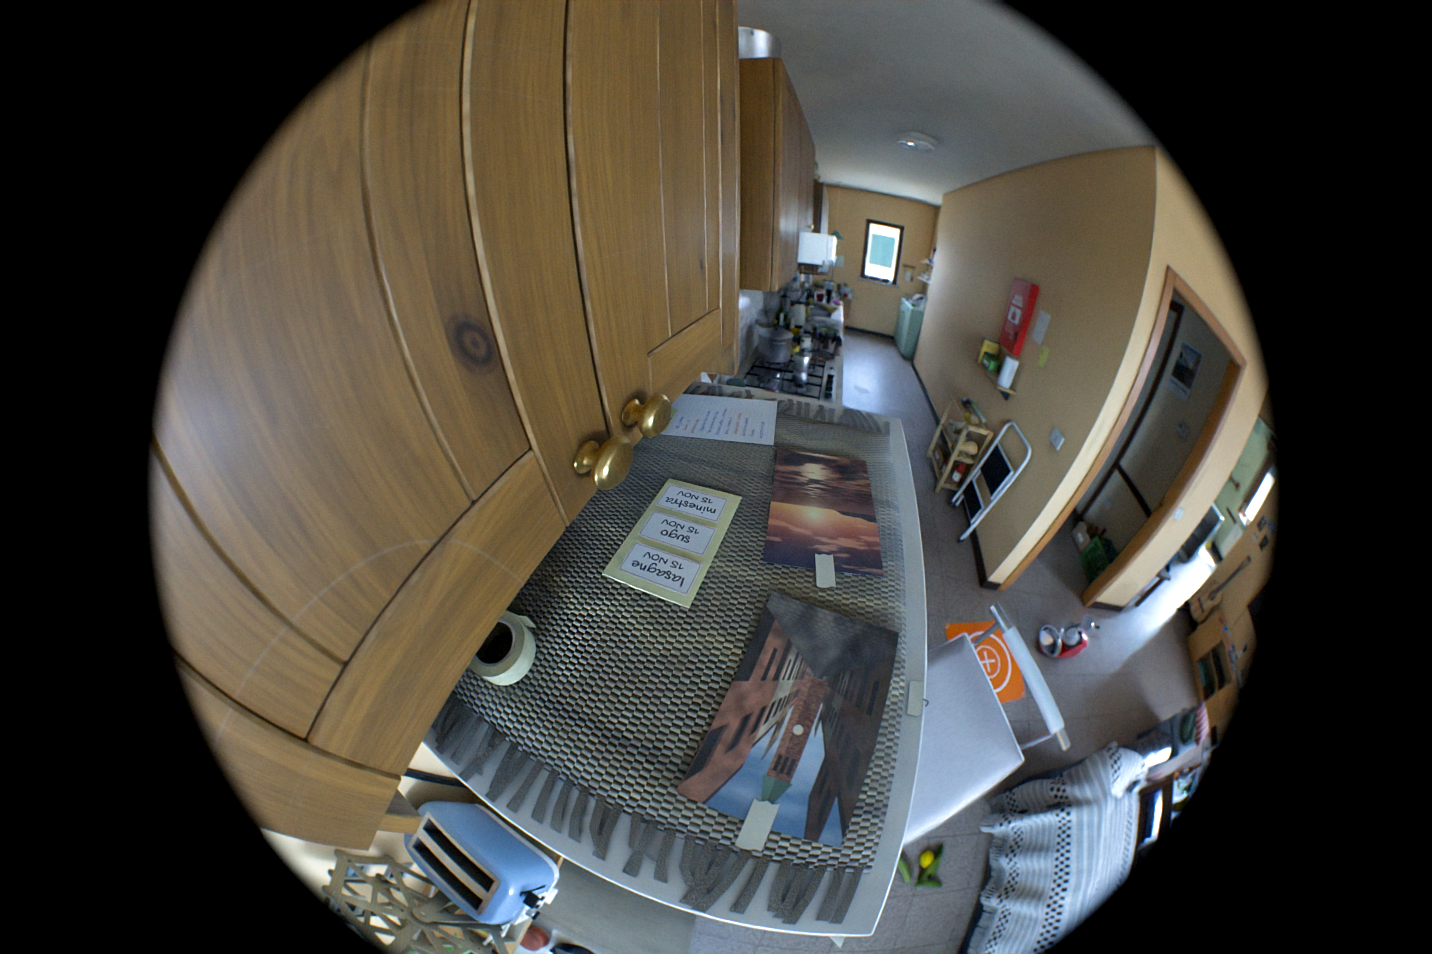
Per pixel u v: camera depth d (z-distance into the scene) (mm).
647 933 360
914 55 397
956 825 760
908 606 227
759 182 643
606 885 586
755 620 224
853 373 4092
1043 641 1318
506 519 149
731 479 332
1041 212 960
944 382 3059
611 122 114
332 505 63
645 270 211
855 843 108
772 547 269
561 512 193
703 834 121
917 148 1421
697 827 124
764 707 177
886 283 4883
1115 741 640
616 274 180
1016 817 534
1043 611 1505
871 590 236
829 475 333
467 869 212
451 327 96
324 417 56
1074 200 618
